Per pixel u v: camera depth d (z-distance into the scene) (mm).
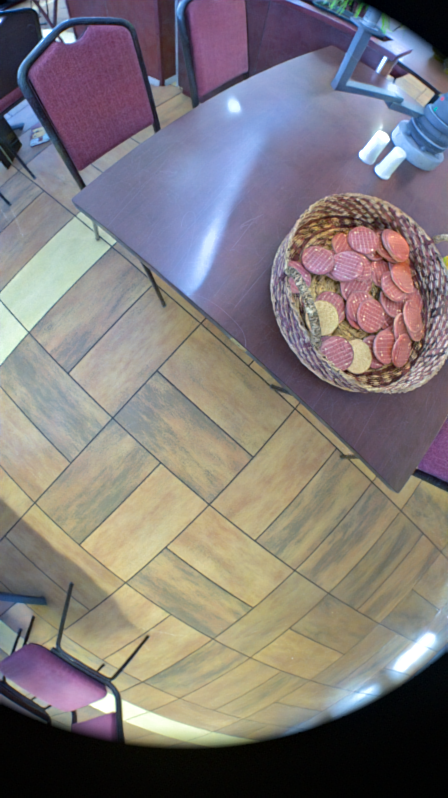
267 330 479
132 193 510
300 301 481
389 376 469
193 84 765
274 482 1163
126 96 656
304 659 1022
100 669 960
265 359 473
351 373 468
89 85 560
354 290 470
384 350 450
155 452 1175
